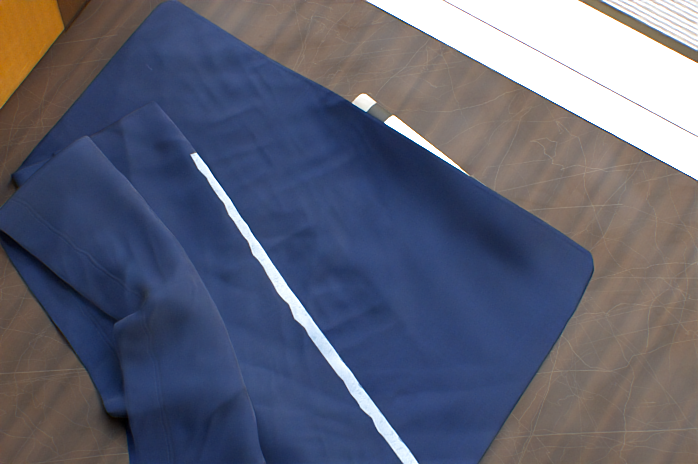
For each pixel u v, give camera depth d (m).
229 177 0.927
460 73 0.965
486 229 0.907
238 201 0.921
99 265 0.887
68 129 0.935
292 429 0.857
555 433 0.876
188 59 0.958
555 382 0.888
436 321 0.897
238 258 0.899
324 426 0.863
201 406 0.851
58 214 0.898
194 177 0.916
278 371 0.875
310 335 0.885
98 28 0.966
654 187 0.940
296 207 0.922
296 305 0.892
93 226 0.897
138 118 0.934
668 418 0.883
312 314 0.895
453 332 0.895
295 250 0.911
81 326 0.885
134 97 0.946
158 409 0.851
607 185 0.939
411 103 0.955
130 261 0.887
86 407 0.869
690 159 0.948
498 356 0.891
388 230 0.919
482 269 0.911
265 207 0.921
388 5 0.982
